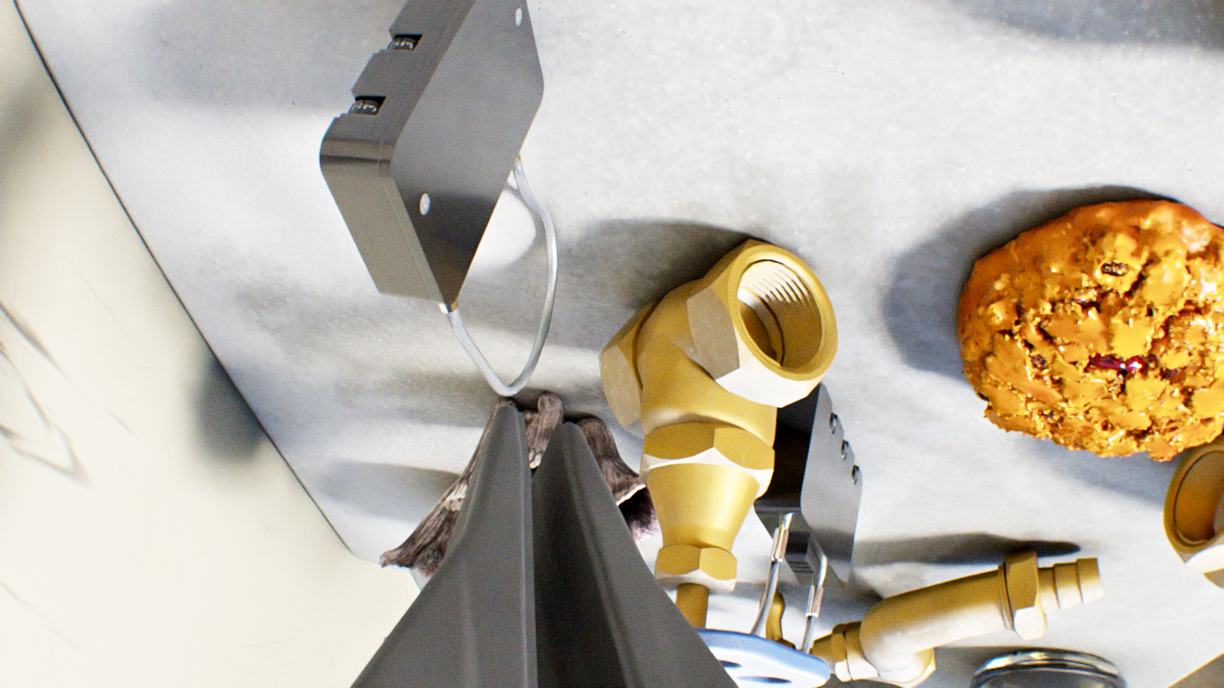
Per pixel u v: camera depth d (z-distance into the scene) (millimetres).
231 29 203
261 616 436
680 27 175
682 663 92
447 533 298
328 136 142
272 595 445
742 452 206
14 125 228
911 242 207
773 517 247
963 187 189
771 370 203
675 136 200
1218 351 174
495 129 175
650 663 90
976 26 156
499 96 174
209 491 374
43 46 221
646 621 96
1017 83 163
